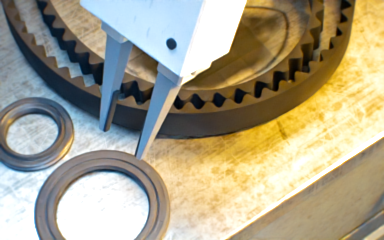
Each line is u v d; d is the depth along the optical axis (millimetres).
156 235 604
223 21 495
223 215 617
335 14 699
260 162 636
